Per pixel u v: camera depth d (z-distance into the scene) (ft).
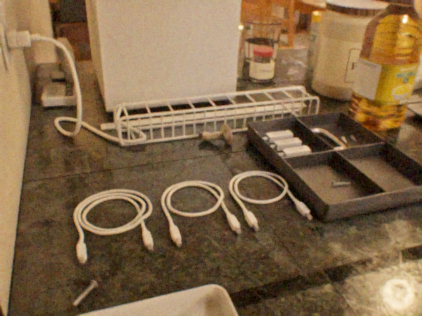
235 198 1.844
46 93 2.769
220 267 1.487
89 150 2.227
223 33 2.587
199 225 1.693
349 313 1.320
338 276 1.462
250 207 1.813
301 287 1.413
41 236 1.604
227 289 1.396
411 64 2.372
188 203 1.826
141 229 1.660
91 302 1.330
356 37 2.754
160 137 2.388
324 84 3.013
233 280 1.433
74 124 2.511
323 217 1.723
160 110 2.738
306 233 1.667
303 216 1.766
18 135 2.044
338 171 2.087
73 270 1.451
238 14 2.559
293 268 1.492
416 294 1.395
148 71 2.548
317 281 1.439
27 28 3.193
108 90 2.523
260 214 1.770
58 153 2.189
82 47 11.686
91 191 1.886
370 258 1.547
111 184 1.942
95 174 2.015
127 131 2.446
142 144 2.305
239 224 1.707
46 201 1.807
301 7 11.204
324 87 3.021
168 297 1.243
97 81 3.213
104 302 1.332
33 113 2.641
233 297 1.366
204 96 2.488
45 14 6.116
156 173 2.040
